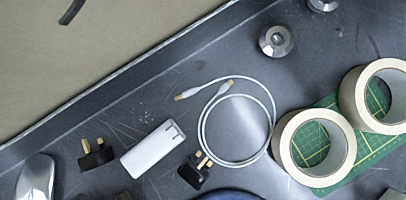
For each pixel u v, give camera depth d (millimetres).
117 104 380
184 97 369
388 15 378
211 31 332
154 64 322
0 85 181
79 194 376
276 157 352
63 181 377
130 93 380
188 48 343
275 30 347
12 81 184
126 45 246
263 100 377
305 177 321
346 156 322
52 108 281
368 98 371
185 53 357
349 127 323
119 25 204
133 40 244
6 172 379
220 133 376
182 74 380
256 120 376
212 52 380
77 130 379
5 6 124
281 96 376
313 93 376
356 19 379
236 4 291
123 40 232
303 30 379
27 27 143
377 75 369
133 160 338
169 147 339
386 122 343
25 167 362
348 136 322
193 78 379
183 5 237
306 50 378
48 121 285
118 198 352
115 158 377
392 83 359
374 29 378
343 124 323
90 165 329
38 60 180
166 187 375
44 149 379
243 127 376
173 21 257
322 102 372
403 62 324
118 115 379
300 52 378
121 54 258
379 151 368
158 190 375
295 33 379
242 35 380
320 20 379
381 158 368
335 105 372
